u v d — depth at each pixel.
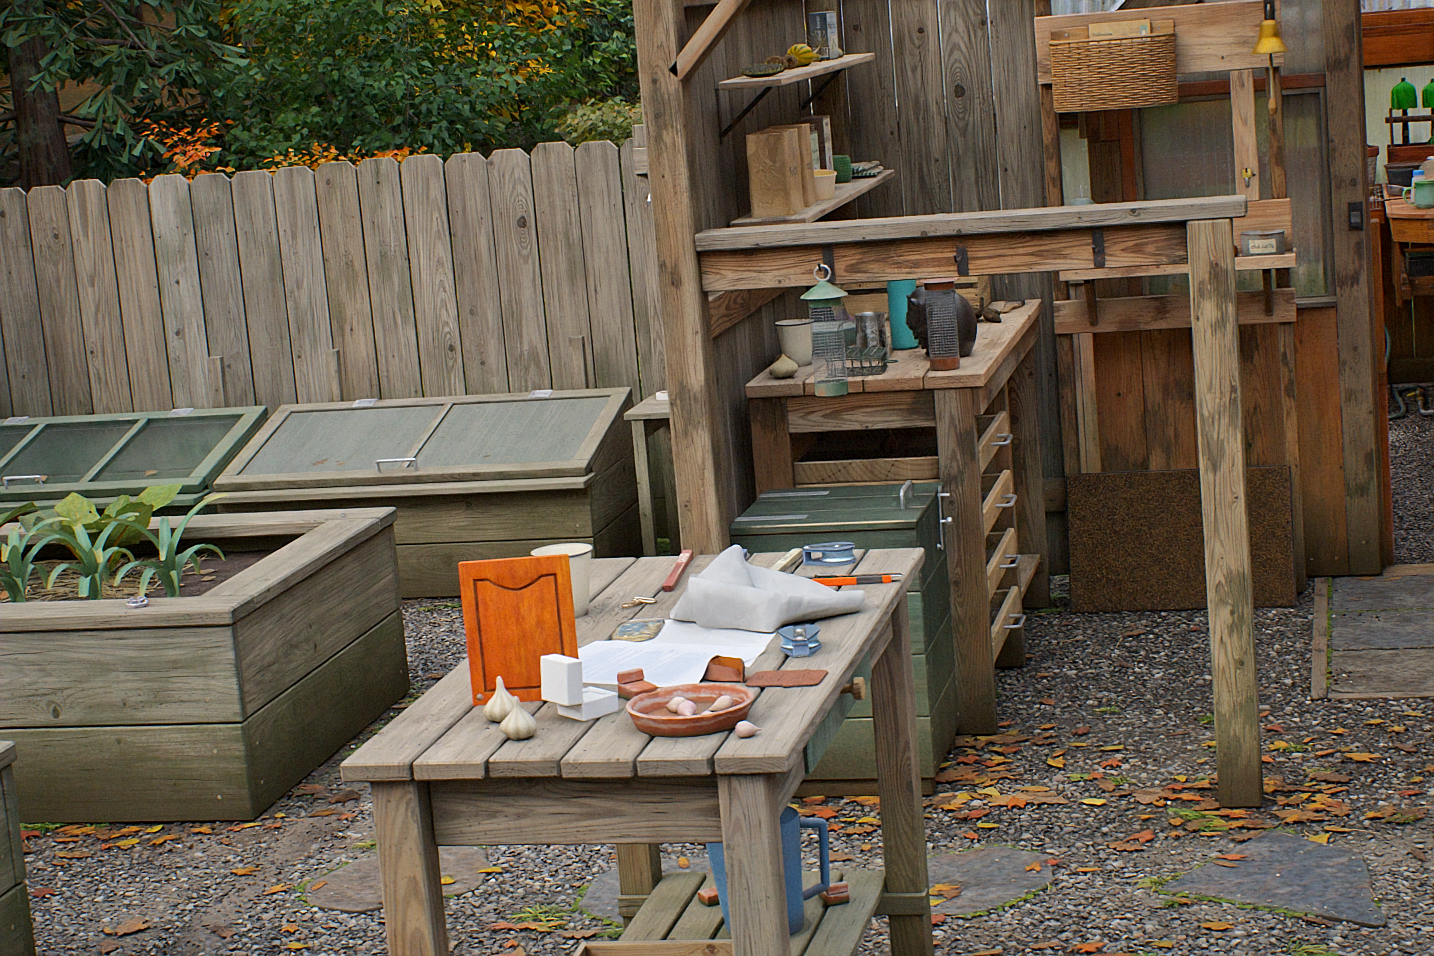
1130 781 5.893
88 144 23.102
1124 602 7.392
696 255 5.679
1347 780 5.746
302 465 8.449
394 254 8.917
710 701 3.657
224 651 6.080
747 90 6.654
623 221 8.727
